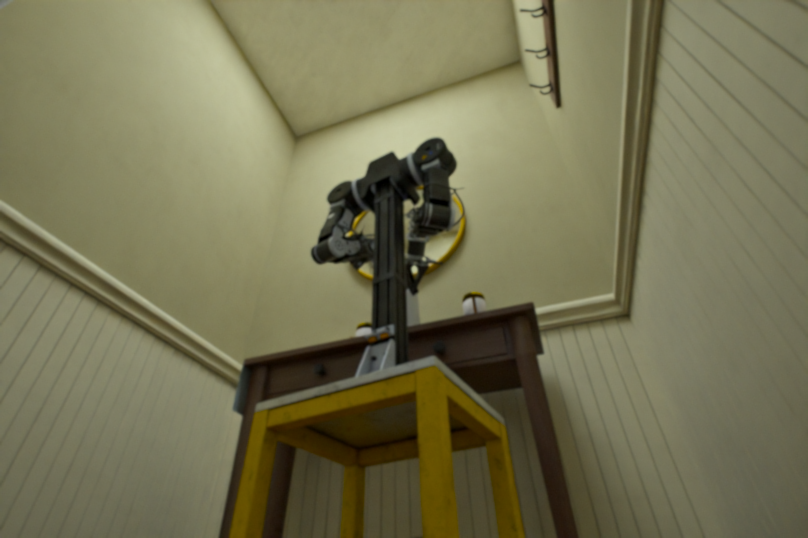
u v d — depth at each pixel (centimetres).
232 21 224.5
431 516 51.3
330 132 266.8
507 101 222.1
